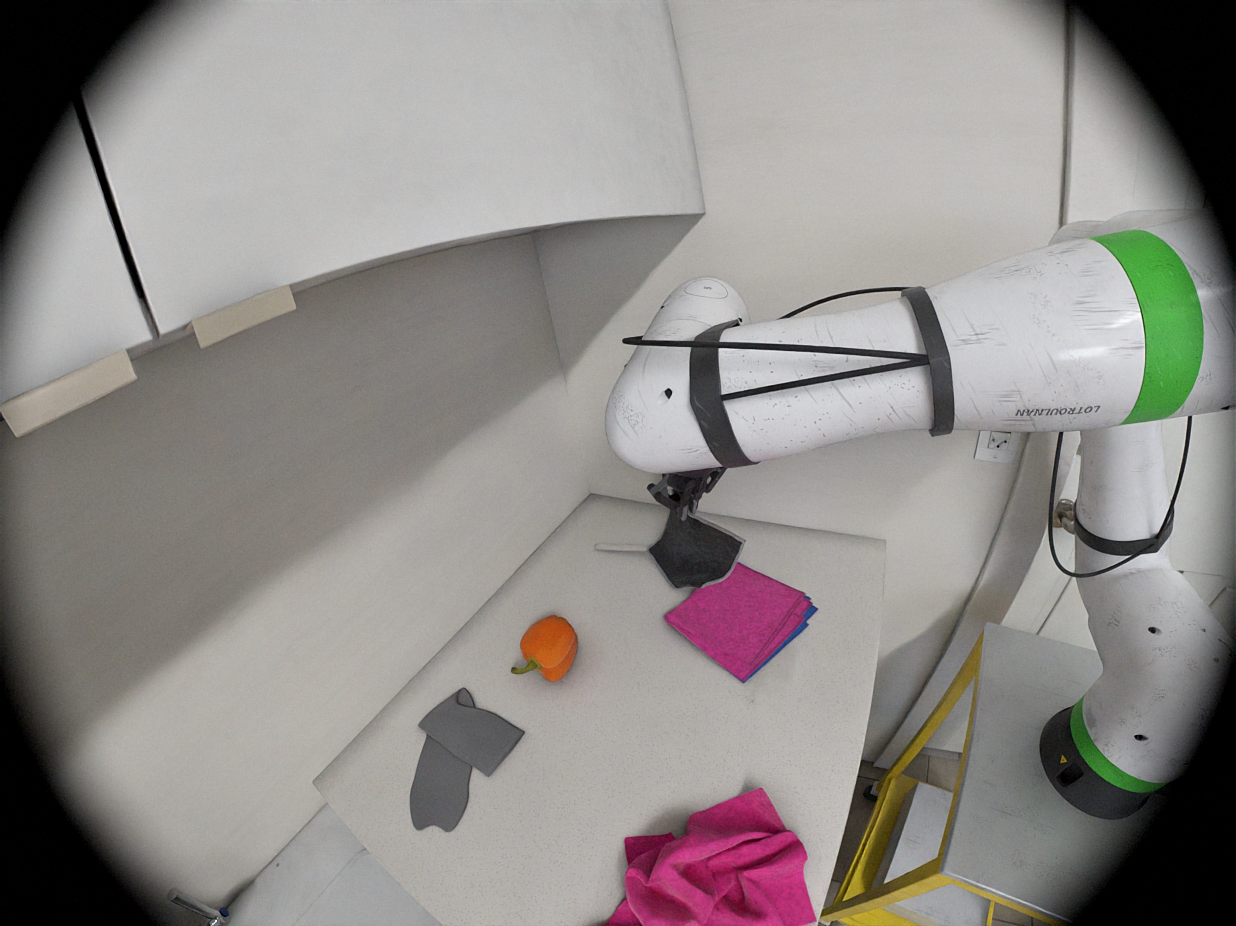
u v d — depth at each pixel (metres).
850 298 0.539
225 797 0.323
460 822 0.392
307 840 0.386
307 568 0.454
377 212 0.184
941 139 0.363
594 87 0.315
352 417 0.497
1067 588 0.583
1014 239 0.374
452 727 0.508
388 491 0.557
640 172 0.404
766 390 0.255
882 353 0.212
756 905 0.261
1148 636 0.234
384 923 0.381
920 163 0.394
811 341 0.254
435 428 0.618
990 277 0.184
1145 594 0.259
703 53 0.442
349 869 0.358
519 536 0.809
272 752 0.389
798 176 0.487
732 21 0.398
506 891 0.317
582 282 0.743
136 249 0.094
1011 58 0.265
